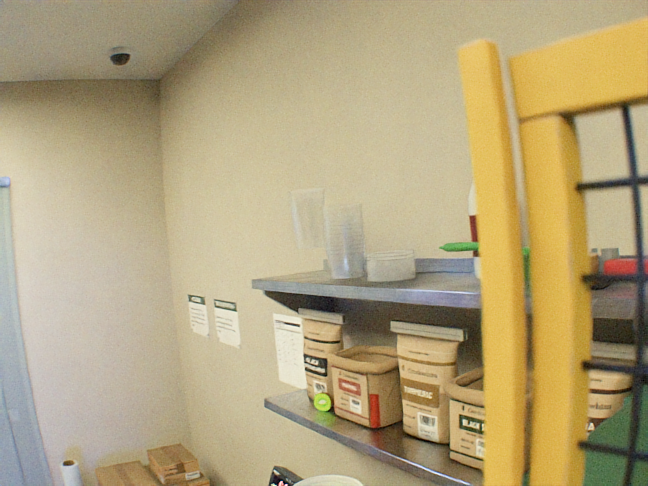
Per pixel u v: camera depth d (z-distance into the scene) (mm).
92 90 2984
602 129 930
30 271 2766
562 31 971
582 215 273
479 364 1260
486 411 304
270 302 2153
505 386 291
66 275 2889
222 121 2418
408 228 1445
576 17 935
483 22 1147
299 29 1814
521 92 281
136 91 3143
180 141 2927
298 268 1947
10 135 2701
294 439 2091
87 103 2968
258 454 2409
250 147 2194
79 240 2940
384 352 1448
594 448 261
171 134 3059
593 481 339
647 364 873
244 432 2519
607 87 233
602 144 934
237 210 2344
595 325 979
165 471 2612
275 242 2076
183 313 3110
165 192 3220
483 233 299
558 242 271
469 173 1246
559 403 273
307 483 1707
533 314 288
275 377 2177
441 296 976
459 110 1250
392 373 1326
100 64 2750
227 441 2733
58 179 2872
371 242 1585
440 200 1336
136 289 3128
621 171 904
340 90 1646
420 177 1389
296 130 1883
